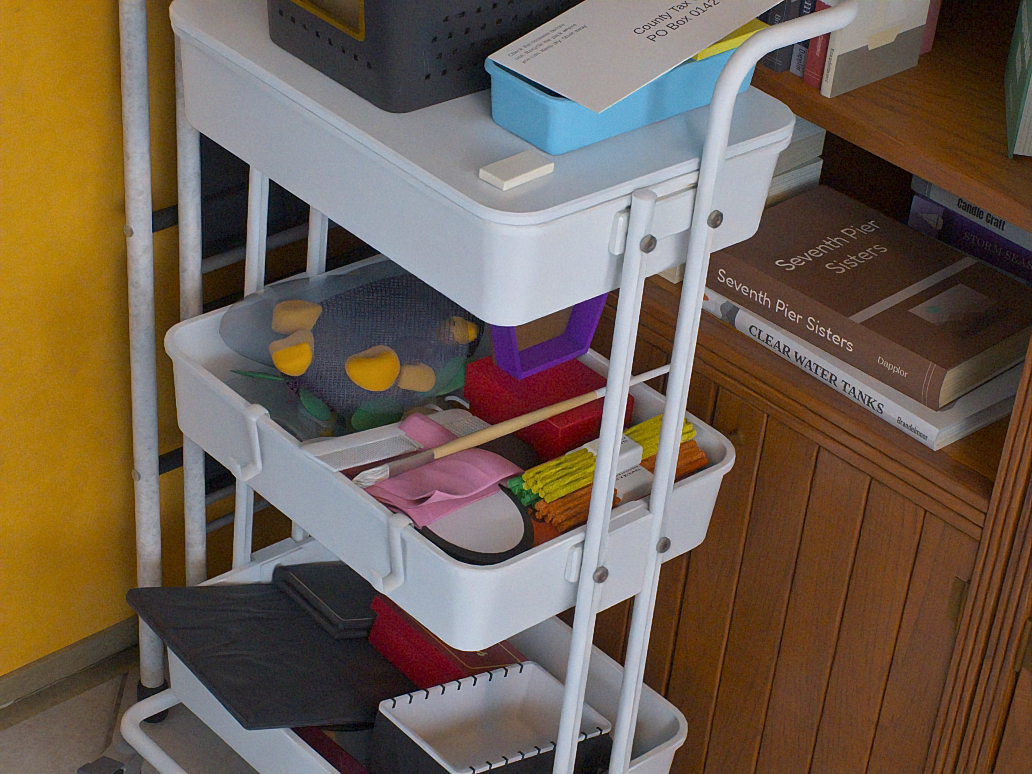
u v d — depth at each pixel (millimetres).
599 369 1992
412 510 1807
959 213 2068
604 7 1702
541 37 1677
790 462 1940
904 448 1844
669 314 1980
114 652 2343
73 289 2099
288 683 2018
